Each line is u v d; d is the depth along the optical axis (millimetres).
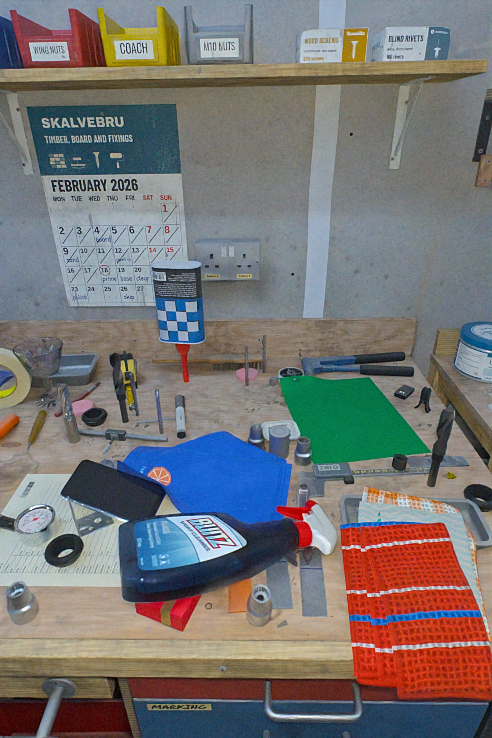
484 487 683
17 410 928
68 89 867
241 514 660
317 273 1041
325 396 956
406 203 965
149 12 816
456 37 826
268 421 880
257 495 696
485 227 986
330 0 803
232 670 498
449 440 817
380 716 594
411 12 810
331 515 663
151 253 1022
